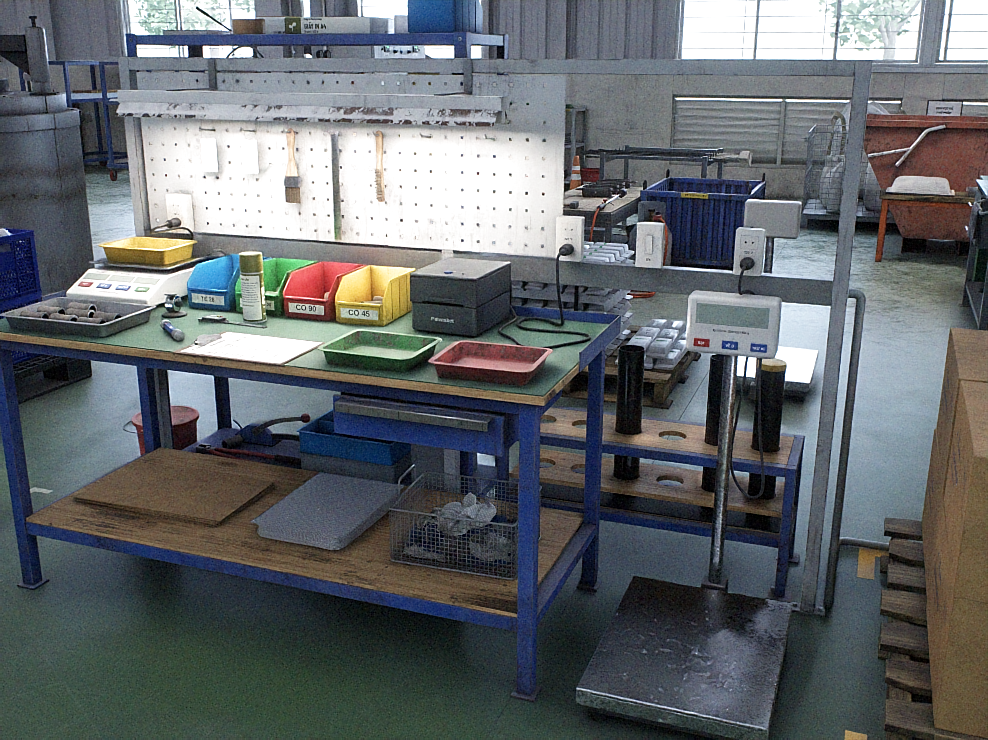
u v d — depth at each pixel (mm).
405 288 3035
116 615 2980
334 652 2799
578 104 12595
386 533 2977
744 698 2419
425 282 2803
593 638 2871
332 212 3191
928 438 4398
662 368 4879
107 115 13077
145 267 3160
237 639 2860
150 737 2447
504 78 2883
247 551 2865
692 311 2746
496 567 2718
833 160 10359
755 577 3213
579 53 12586
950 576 2270
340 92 3071
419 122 2737
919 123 8293
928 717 2287
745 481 3267
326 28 3178
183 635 2879
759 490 3130
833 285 2726
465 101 2706
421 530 2889
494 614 2571
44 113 6068
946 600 2289
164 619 2960
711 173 12262
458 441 2448
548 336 2822
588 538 2999
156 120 3325
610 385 5096
